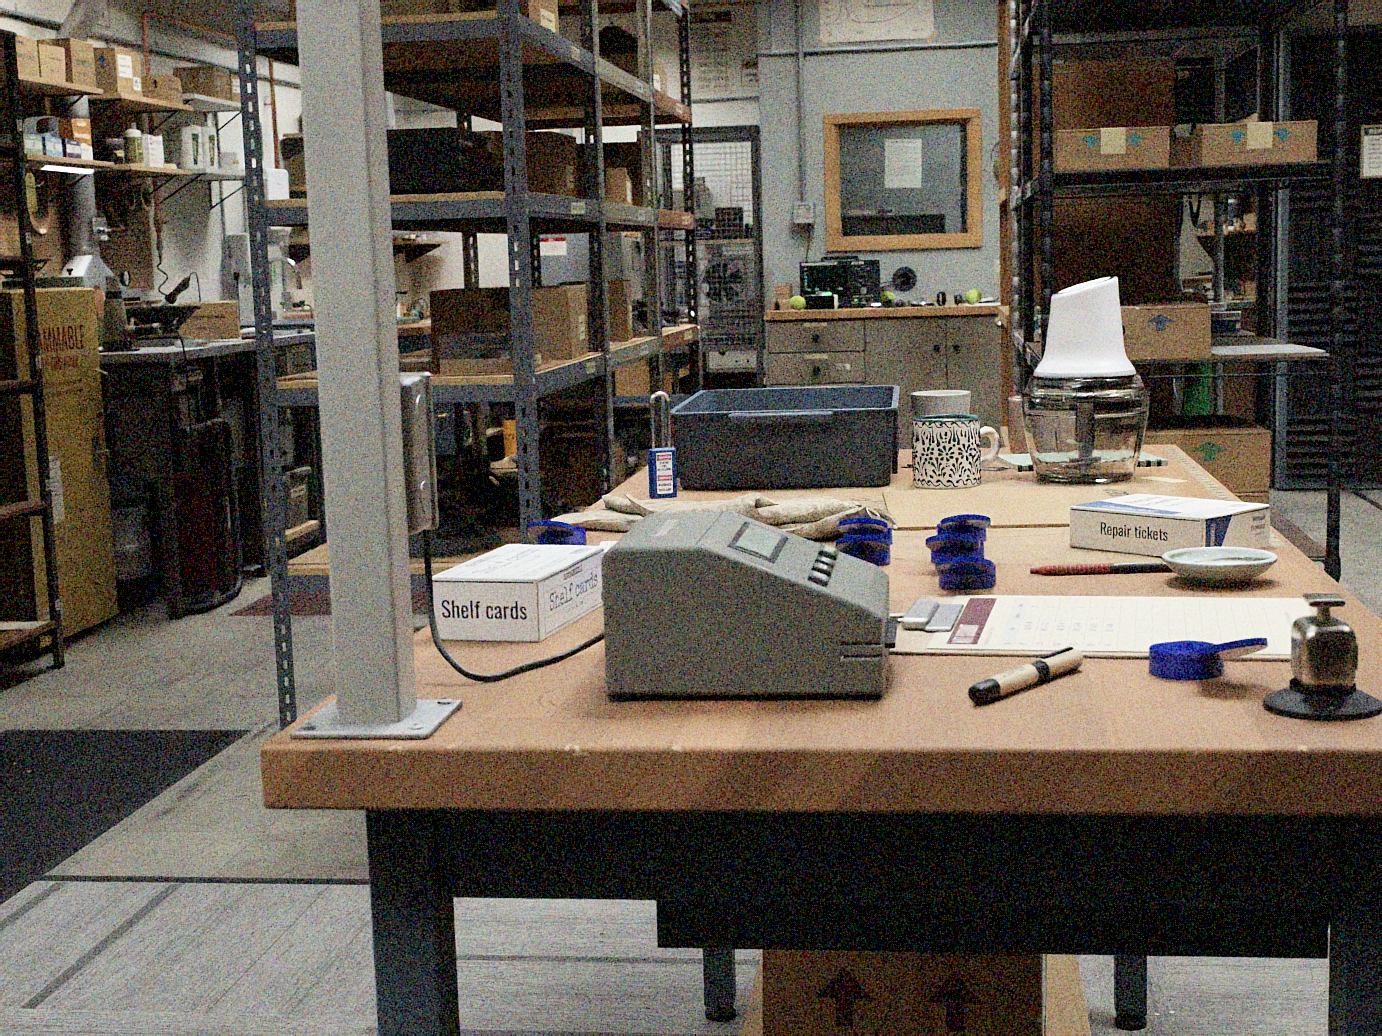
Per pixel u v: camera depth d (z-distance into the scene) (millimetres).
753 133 8951
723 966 2889
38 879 3689
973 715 1207
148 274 7771
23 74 6275
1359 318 8573
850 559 1391
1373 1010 1171
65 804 4203
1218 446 3843
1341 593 1579
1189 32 4666
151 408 7857
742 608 1253
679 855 1221
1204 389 8545
